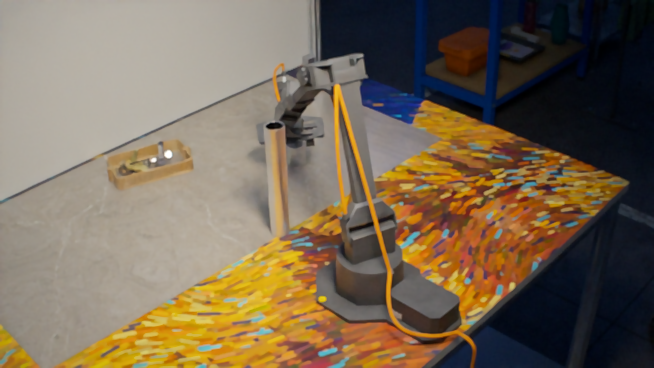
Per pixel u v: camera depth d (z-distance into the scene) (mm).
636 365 2510
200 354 1404
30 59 1769
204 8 2093
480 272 1580
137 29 1962
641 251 3036
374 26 5090
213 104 2235
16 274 1599
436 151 1985
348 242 1454
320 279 1562
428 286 1464
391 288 1486
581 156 3669
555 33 4212
